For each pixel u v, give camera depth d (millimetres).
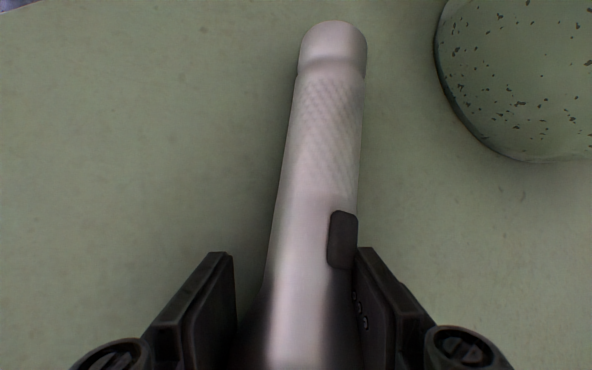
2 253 86
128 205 100
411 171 142
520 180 166
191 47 119
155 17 116
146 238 99
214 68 120
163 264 99
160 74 112
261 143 120
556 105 114
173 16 119
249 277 108
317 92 100
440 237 139
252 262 109
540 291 153
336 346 72
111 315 92
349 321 80
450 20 147
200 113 114
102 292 92
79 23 107
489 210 153
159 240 101
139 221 100
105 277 93
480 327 136
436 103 157
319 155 92
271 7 135
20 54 99
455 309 134
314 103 99
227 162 114
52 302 88
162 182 105
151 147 106
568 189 178
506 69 121
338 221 83
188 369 55
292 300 77
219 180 111
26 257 88
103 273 93
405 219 135
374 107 143
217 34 124
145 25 114
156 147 106
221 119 117
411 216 137
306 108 100
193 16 122
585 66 99
